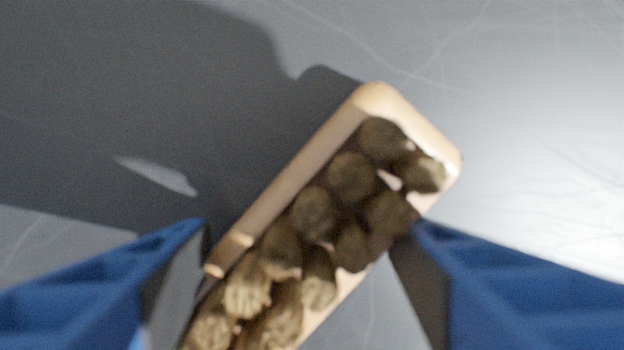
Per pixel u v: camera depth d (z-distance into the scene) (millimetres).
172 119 114
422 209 100
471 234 84
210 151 115
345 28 111
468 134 115
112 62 112
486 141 115
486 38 112
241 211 118
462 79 113
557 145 116
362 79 113
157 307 68
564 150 116
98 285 63
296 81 113
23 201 117
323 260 94
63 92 113
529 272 63
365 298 122
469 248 77
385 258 120
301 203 85
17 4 110
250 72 113
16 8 110
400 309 122
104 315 53
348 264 84
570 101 114
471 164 116
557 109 114
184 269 84
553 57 112
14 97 113
